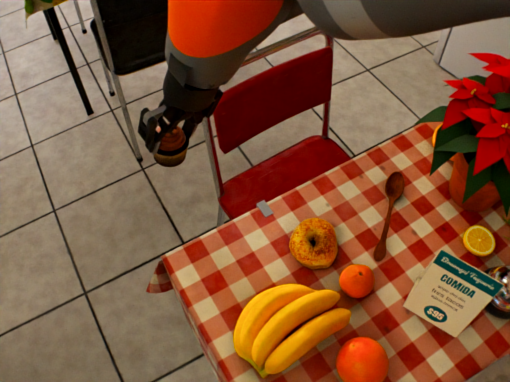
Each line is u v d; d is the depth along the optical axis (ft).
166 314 4.990
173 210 5.767
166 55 1.831
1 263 5.338
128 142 6.422
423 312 2.409
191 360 4.696
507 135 2.087
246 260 2.664
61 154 6.319
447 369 2.272
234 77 7.159
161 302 5.071
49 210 5.781
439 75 7.191
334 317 2.222
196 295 2.542
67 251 5.439
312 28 3.459
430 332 2.392
